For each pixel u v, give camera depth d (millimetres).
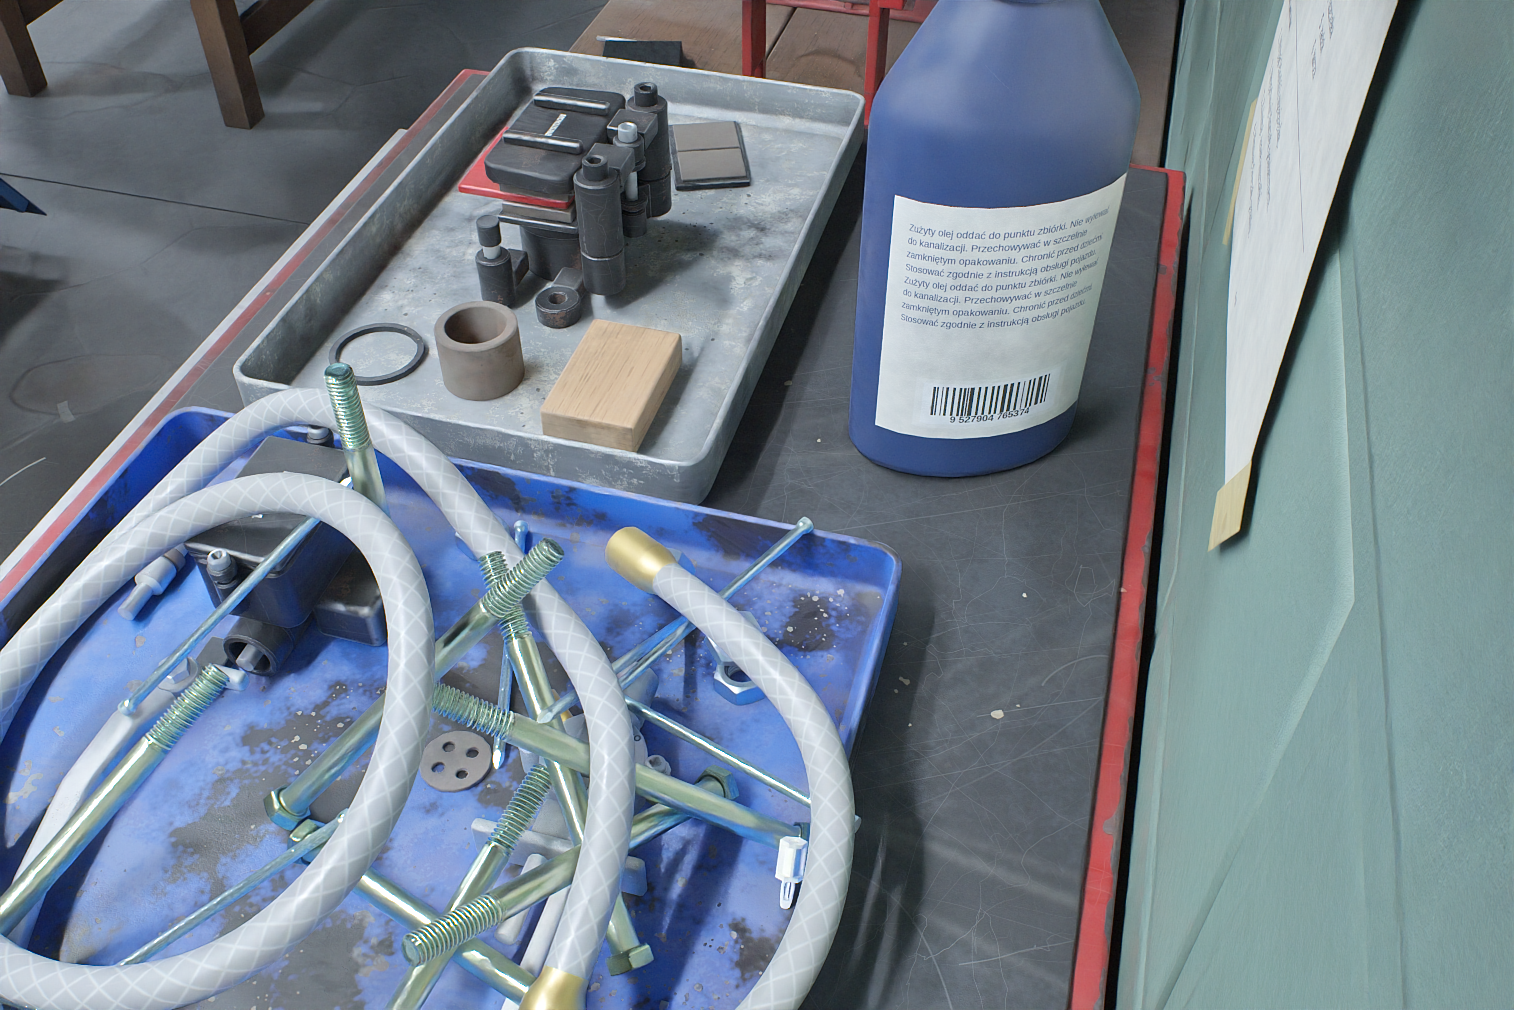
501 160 642
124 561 474
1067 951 442
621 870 403
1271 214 408
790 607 542
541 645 527
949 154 488
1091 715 510
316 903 375
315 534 498
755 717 503
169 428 583
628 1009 423
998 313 535
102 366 2206
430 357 653
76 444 2072
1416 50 278
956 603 549
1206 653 404
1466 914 162
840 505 589
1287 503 325
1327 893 228
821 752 438
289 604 493
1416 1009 172
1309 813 250
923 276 525
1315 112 362
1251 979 268
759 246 721
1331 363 306
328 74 2916
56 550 528
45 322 2289
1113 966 469
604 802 408
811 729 444
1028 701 514
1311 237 333
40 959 387
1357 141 322
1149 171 786
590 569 555
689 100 819
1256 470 379
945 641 535
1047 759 496
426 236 726
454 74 2917
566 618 453
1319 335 325
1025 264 521
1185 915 352
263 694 509
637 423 595
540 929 429
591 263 656
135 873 455
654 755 462
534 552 430
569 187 637
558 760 427
